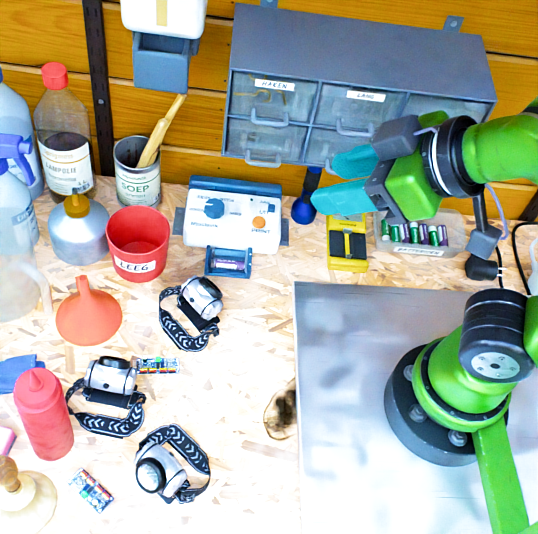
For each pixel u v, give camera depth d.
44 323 1.002
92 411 0.934
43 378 0.772
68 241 1.019
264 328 1.051
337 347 1.028
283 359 1.024
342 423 0.956
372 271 1.148
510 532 0.811
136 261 1.010
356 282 1.129
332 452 0.928
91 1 0.919
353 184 0.625
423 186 0.570
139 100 1.068
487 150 0.536
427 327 1.073
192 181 1.137
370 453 0.935
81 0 0.936
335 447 0.933
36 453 0.874
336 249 1.138
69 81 1.041
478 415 0.881
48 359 0.970
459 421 0.874
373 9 0.934
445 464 0.933
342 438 0.942
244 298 1.078
